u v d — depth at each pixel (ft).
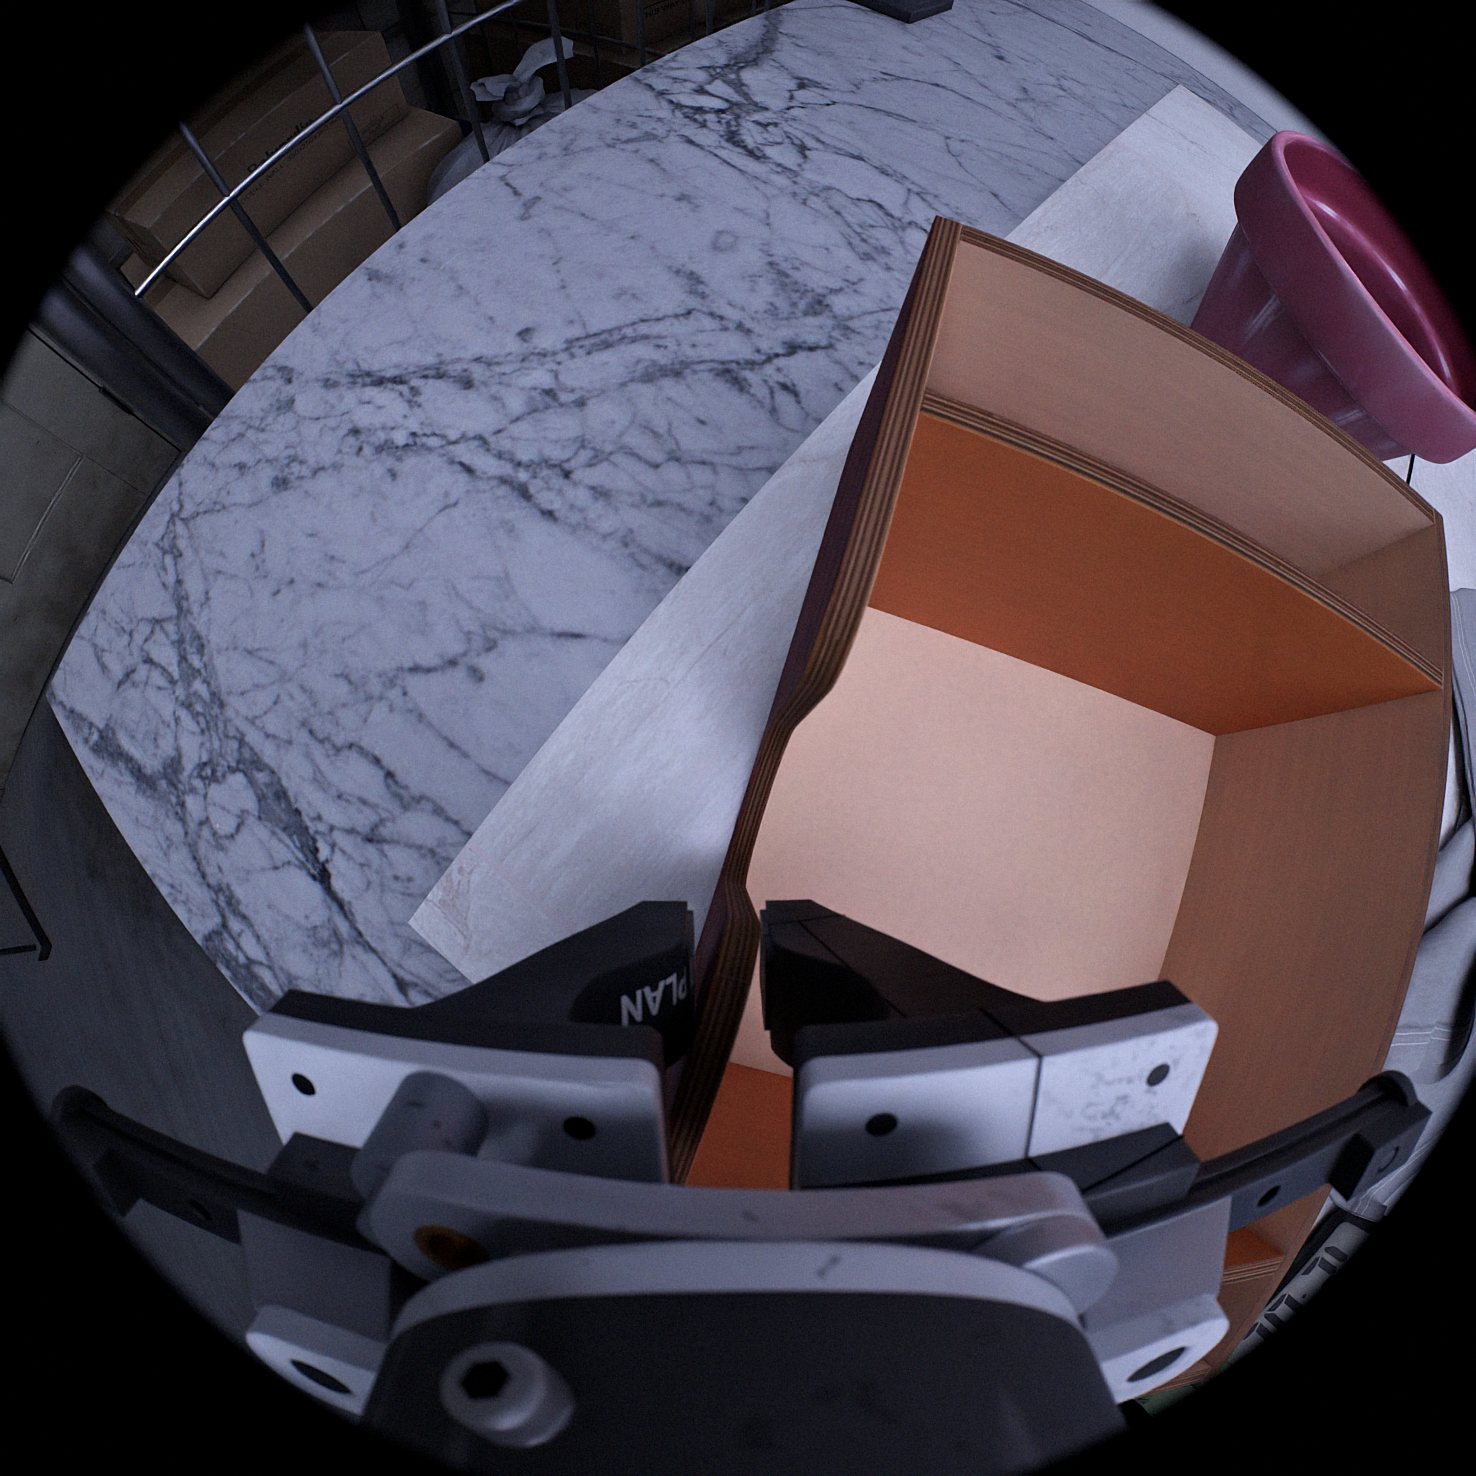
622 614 0.774
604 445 0.799
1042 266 0.411
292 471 0.782
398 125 1.998
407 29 2.251
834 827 0.724
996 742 0.742
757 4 2.650
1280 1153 0.177
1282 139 0.453
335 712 0.746
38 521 2.557
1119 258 0.874
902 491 0.488
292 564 0.767
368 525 0.776
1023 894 0.723
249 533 0.770
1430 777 0.386
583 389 0.808
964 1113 0.188
